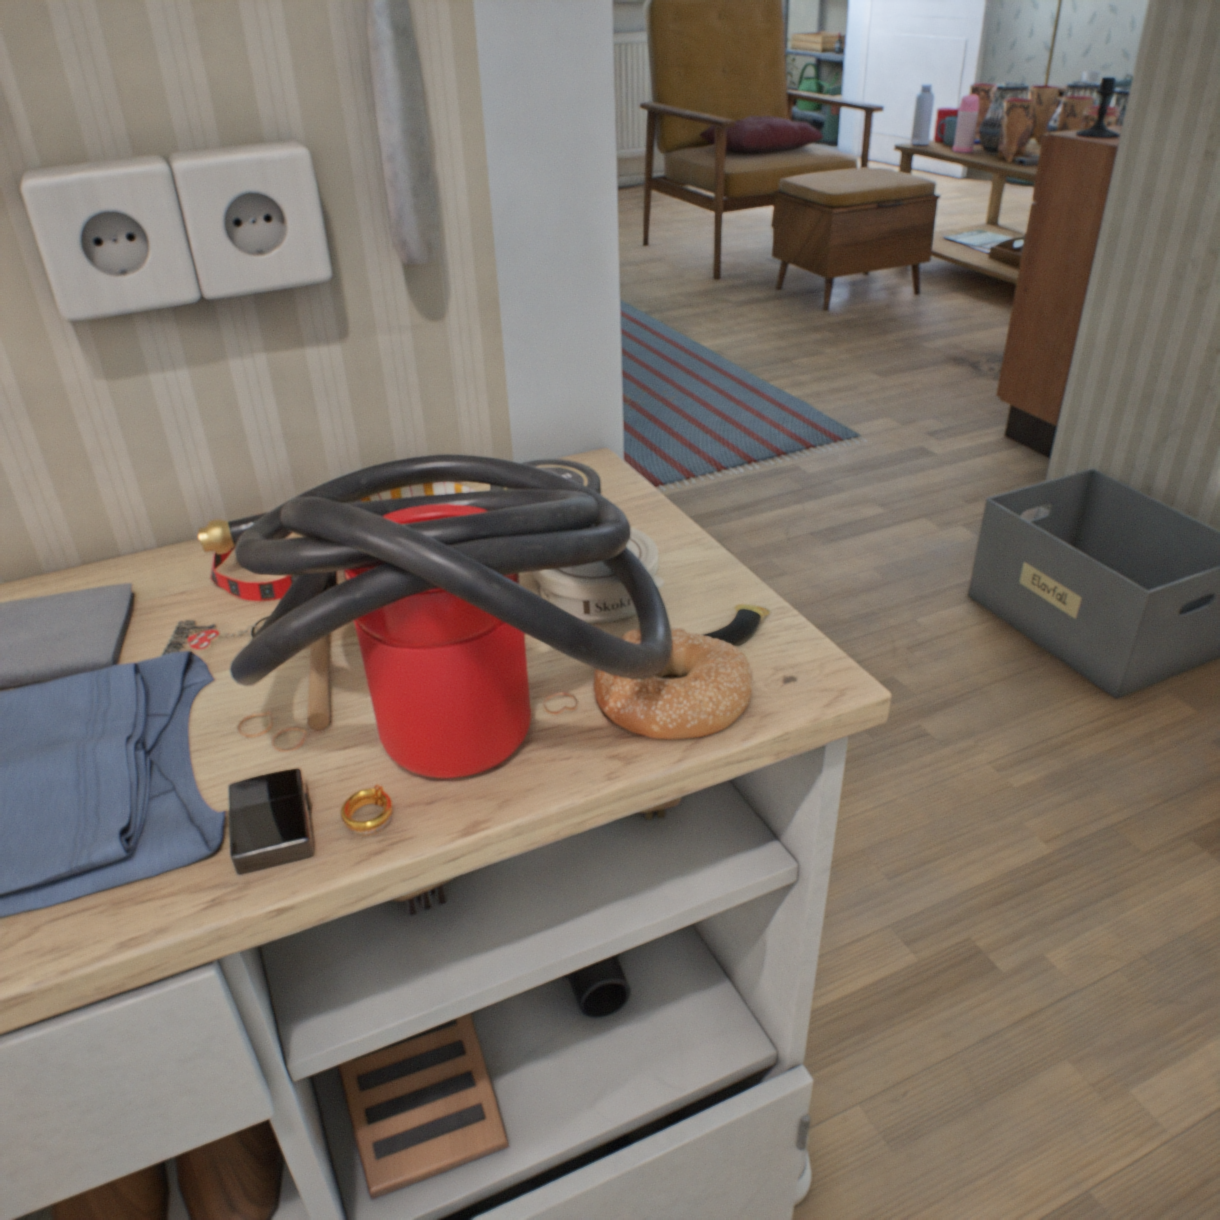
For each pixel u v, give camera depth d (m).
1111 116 3.117
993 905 1.386
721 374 3.102
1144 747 1.641
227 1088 0.500
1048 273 2.396
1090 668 1.782
